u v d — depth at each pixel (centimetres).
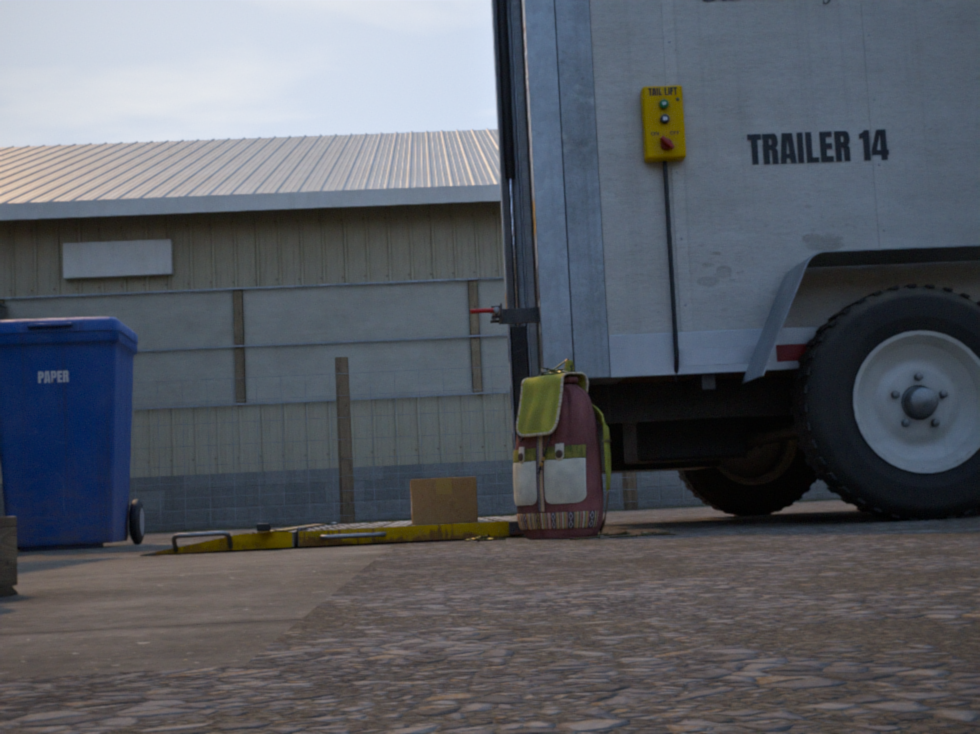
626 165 418.6
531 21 421.9
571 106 419.3
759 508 604.6
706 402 442.7
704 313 415.1
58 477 580.7
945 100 424.4
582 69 420.6
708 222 417.9
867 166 421.4
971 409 396.3
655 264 416.0
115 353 586.4
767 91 422.5
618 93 420.7
